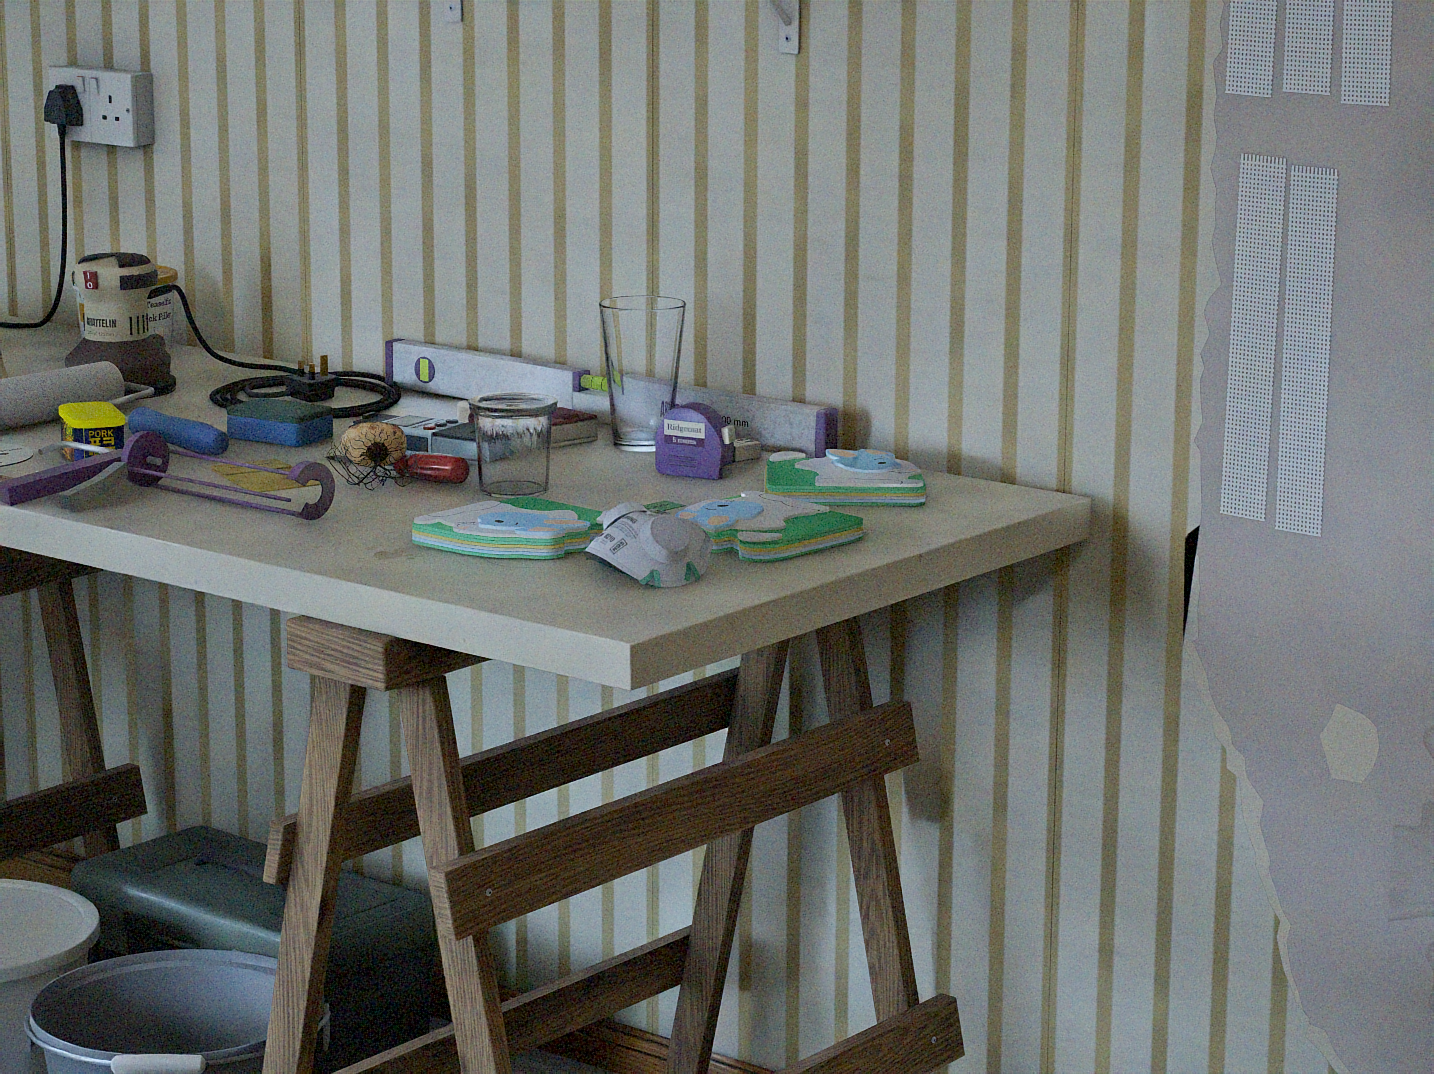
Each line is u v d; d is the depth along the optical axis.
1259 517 3.184
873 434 3.452
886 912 3.425
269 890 3.817
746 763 3.233
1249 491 3.186
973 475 3.383
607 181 3.614
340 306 3.900
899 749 3.414
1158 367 3.225
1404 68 3.010
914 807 3.505
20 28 4.162
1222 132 3.136
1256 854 3.254
